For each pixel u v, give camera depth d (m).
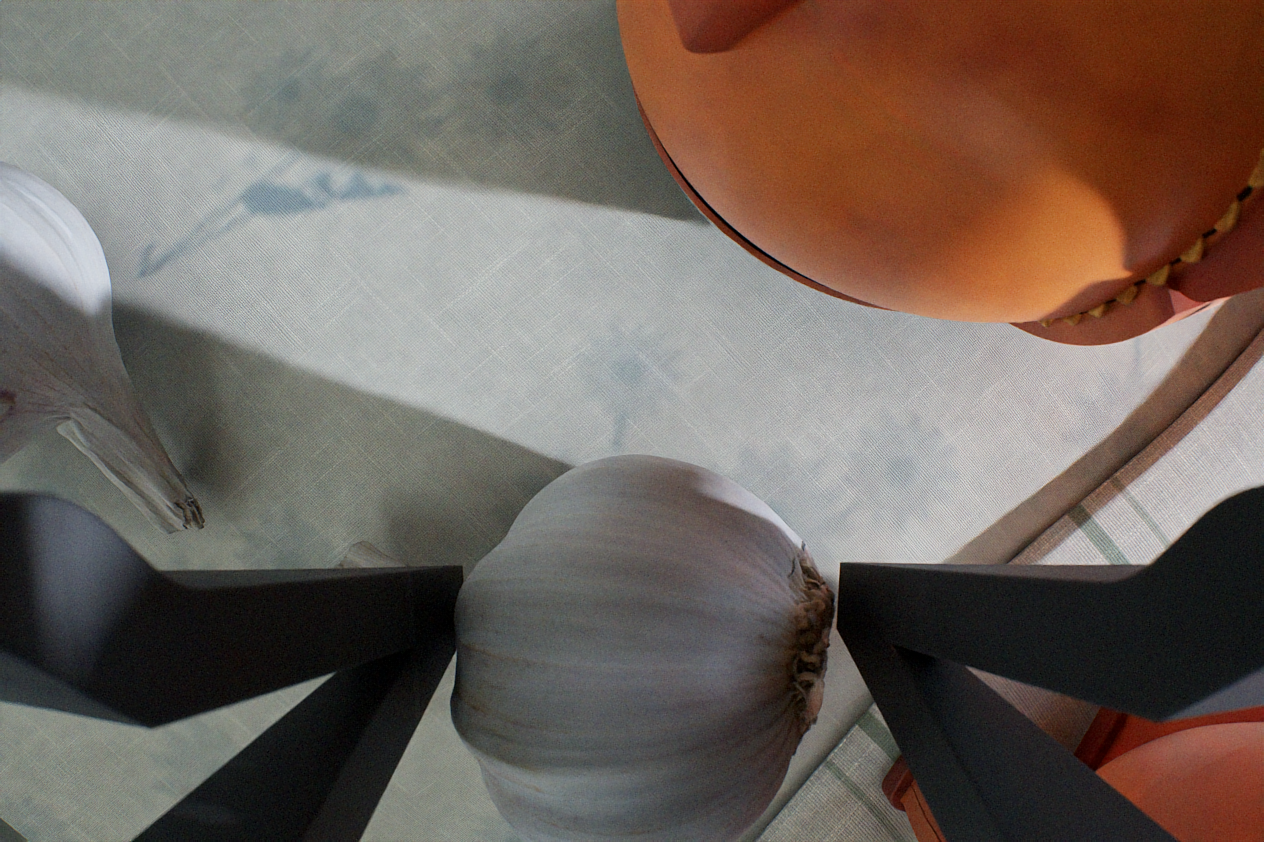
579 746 0.069
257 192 0.116
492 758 0.072
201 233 0.116
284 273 0.117
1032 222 0.060
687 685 0.072
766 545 0.086
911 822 0.113
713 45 0.060
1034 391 0.127
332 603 0.065
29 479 0.118
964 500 0.129
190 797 0.060
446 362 0.121
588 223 0.120
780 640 0.080
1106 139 0.050
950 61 0.050
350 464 0.122
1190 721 0.109
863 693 0.132
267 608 0.055
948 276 0.073
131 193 0.114
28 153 0.111
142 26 0.110
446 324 0.120
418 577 0.085
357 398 0.120
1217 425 0.128
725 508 0.086
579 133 0.118
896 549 0.129
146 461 0.106
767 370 0.124
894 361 0.125
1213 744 0.079
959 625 0.066
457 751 0.128
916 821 0.111
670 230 0.121
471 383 0.121
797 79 0.060
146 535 0.120
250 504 0.121
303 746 0.067
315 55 0.113
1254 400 0.128
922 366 0.126
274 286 0.118
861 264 0.077
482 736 0.073
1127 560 0.129
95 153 0.112
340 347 0.119
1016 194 0.058
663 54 0.072
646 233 0.120
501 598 0.078
